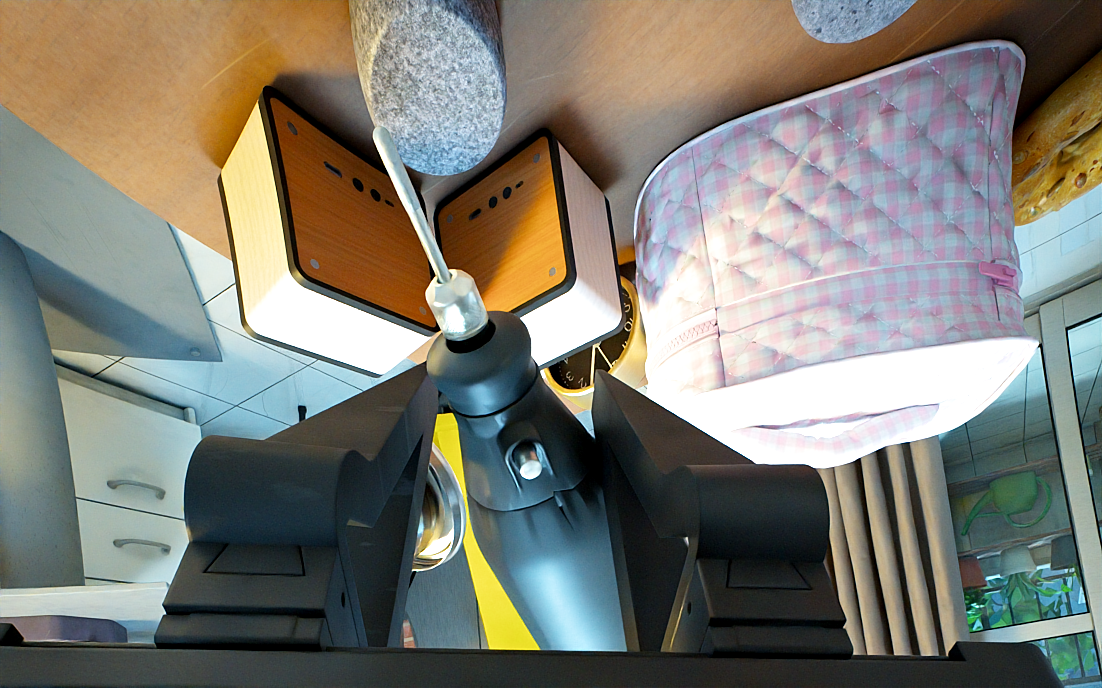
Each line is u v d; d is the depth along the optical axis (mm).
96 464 1766
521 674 91
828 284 415
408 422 136
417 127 366
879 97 419
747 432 468
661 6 367
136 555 1807
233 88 381
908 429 471
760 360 417
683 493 110
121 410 1839
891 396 449
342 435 121
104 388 1859
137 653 87
